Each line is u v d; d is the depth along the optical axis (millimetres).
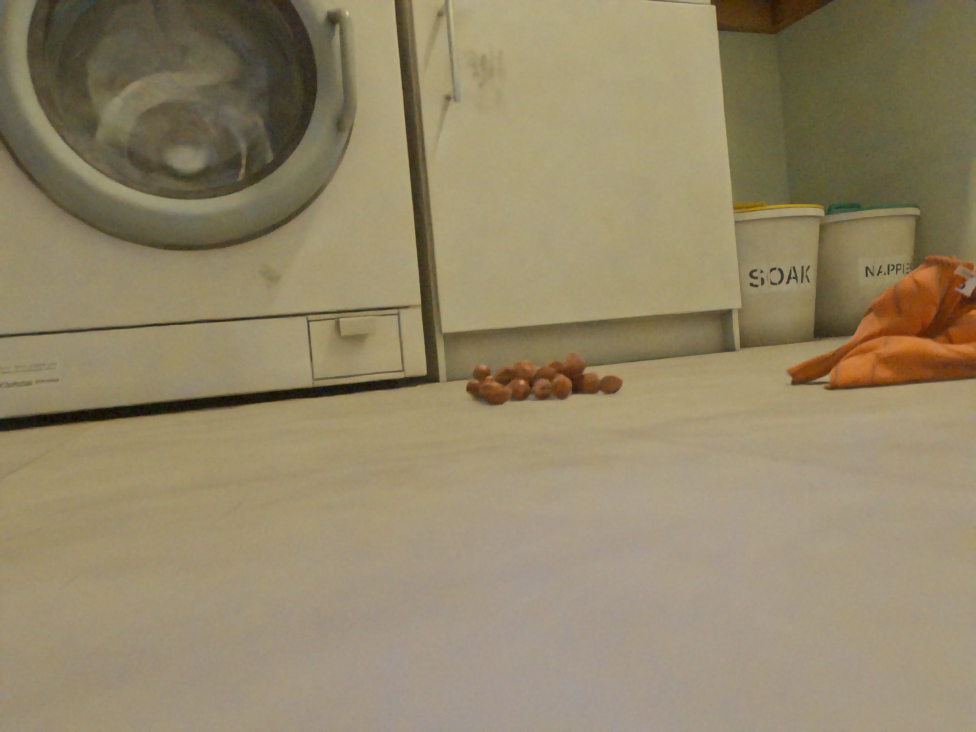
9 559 258
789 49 2109
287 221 1092
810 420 418
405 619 167
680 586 172
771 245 1489
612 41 1309
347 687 136
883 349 572
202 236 1018
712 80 1377
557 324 1294
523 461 366
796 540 199
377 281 1132
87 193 962
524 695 127
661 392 676
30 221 980
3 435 888
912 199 1794
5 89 934
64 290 992
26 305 977
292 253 1091
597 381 726
